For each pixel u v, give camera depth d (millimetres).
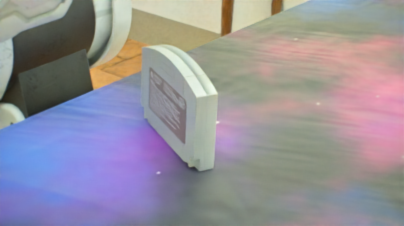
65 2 404
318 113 758
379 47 933
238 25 2741
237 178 639
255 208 598
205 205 599
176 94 651
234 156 672
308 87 815
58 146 676
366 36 967
